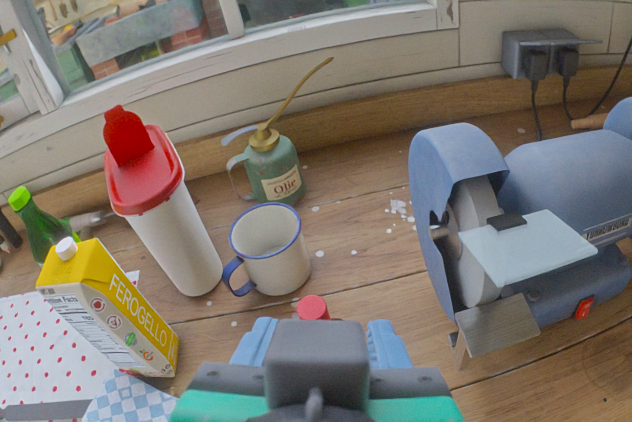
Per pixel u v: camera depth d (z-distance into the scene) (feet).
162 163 1.406
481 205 0.938
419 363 1.308
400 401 0.329
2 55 1.519
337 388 0.300
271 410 0.300
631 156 0.998
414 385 0.361
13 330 1.641
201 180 2.251
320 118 2.137
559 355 1.200
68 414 1.257
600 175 0.987
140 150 1.479
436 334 1.374
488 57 2.073
